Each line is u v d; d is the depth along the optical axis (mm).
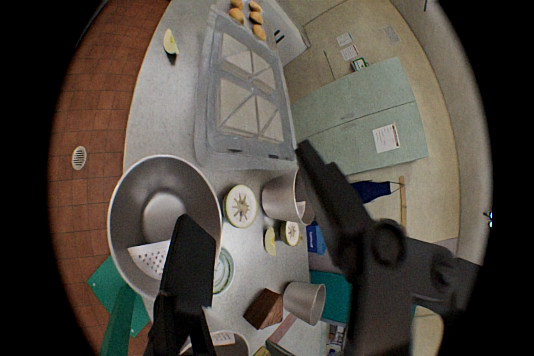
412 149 782
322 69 1781
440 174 708
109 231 54
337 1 1234
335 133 1383
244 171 342
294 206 280
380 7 802
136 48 537
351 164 1278
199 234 71
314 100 1529
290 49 1319
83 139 280
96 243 332
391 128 927
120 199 74
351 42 1348
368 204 1474
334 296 1567
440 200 708
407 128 798
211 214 158
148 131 171
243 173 339
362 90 1094
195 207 188
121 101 522
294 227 416
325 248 1715
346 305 1420
